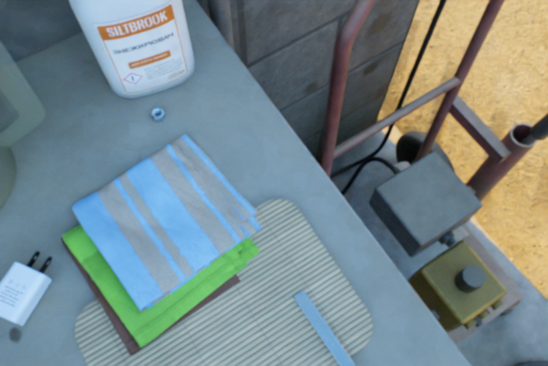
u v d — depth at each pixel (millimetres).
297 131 1240
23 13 546
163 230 498
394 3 1025
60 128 556
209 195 517
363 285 493
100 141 551
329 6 908
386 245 1128
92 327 472
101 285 473
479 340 1312
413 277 1147
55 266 498
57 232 511
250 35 845
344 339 469
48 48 596
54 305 484
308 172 539
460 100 1081
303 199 527
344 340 469
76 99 571
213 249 487
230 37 728
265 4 806
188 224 499
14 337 472
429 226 1004
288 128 559
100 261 487
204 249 487
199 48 599
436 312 1134
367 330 472
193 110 567
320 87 1134
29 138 551
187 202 511
